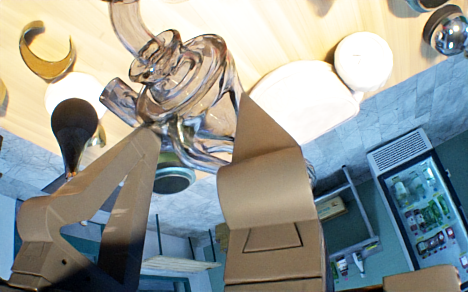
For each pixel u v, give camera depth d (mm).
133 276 116
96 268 99
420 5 312
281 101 374
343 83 398
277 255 58
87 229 2536
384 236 2913
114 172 116
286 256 57
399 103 2168
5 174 1745
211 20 331
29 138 410
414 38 420
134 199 126
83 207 99
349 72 369
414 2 314
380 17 373
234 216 65
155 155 142
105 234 124
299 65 383
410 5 320
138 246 122
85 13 279
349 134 2391
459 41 363
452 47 375
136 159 130
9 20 251
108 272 115
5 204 1759
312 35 382
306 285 52
